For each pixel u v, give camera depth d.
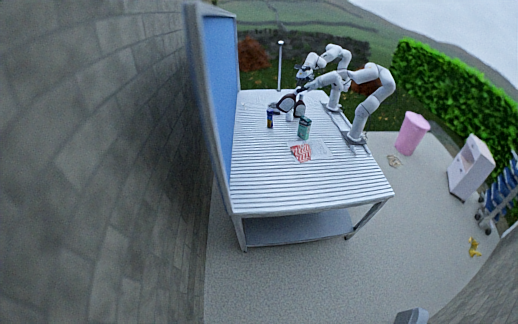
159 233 0.725
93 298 0.237
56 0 0.110
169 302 0.632
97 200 0.375
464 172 1.400
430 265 1.068
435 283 0.897
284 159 1.190
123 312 0.322
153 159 0.753
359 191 0.974
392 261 1.237
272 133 1.404
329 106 1.665
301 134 1.326
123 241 0.458
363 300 1.028
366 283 1.140
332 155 1.211
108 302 0.284
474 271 0.717
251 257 1.428
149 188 0.697
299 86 1.223
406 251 1.274
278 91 2.013
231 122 1.289
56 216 0.216
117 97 0.480
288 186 1.026
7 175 0.094
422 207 1.619
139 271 0.498
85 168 0.340
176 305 0.687
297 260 1.391
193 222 1.239
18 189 0.119
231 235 1.587
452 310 0.469
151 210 0.689
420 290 0.916
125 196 0.519
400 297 0.943
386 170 2.127
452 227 1.294
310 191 0.995
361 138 1.317
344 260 1.343
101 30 0.323
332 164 1.147
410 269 1.119
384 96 0.954
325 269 1.304
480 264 0.722
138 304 0.414
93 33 0.294
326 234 1.334
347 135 1.330
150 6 0.560
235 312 1.060
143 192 0.644
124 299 0.358
